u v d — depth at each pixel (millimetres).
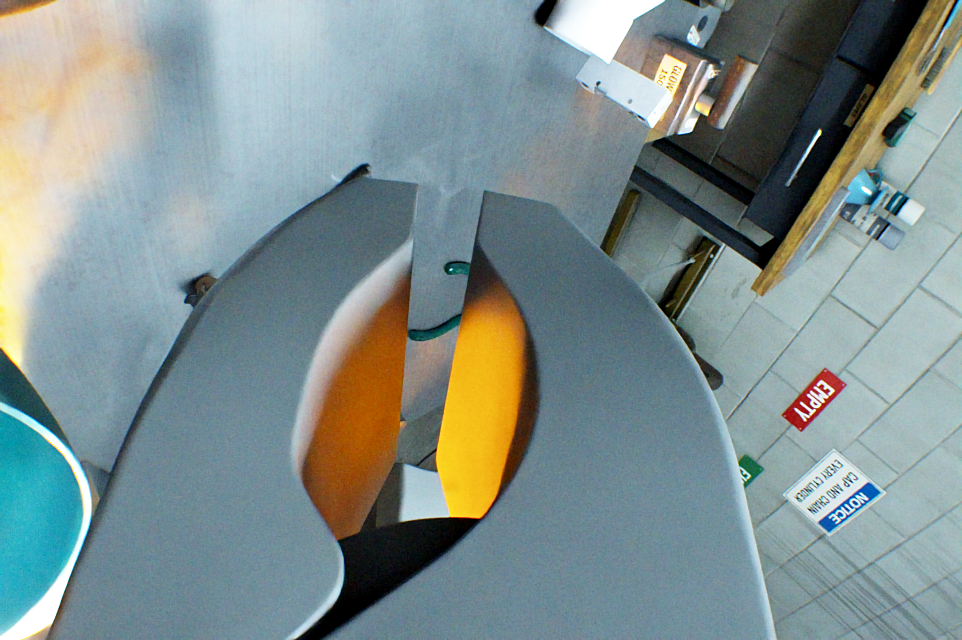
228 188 281
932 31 1064
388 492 397
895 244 1537
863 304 1798
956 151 1441
